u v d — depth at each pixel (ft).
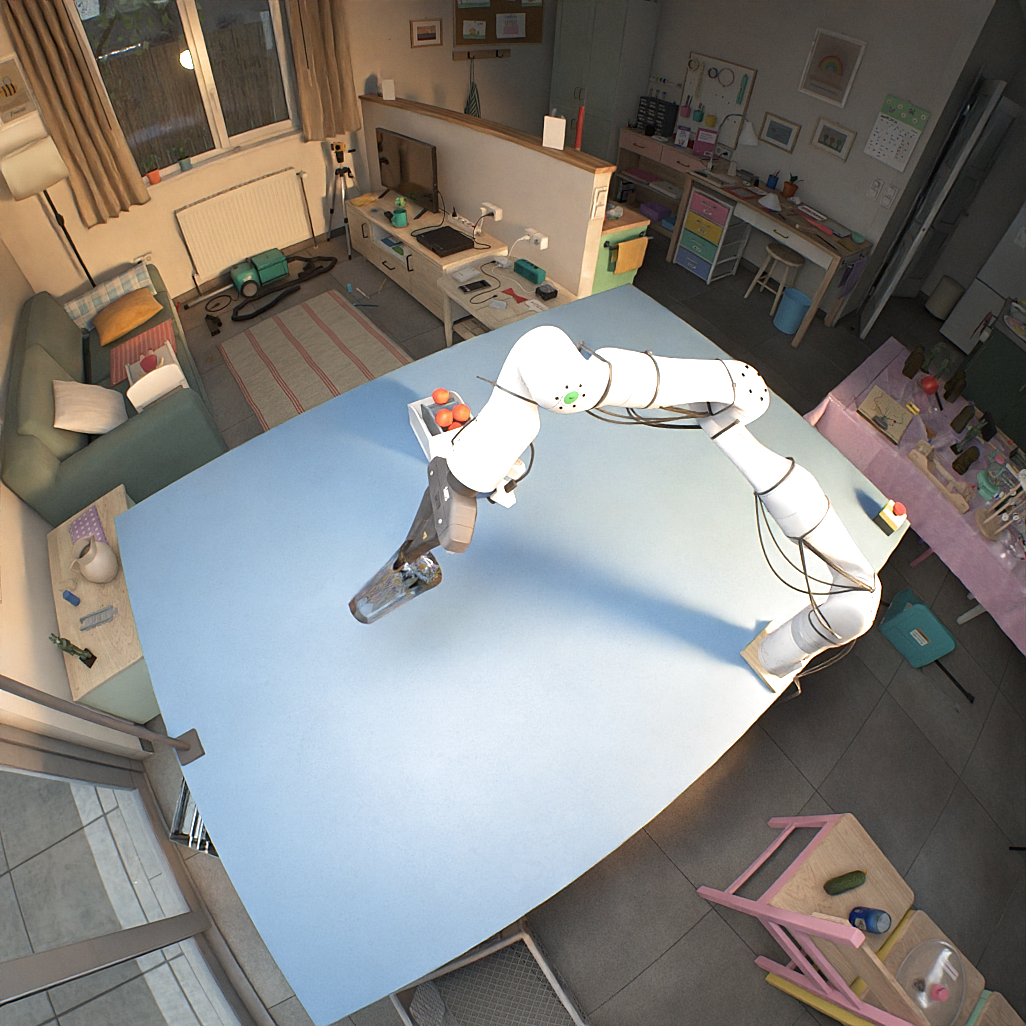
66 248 7.194
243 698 2.914
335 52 7.503
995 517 4.179
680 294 10.367
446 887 2.372
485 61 9.728
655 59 9.414
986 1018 2.175
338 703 2.951
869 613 2.163
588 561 3.561
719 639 3.248
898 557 6.750
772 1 6.364
